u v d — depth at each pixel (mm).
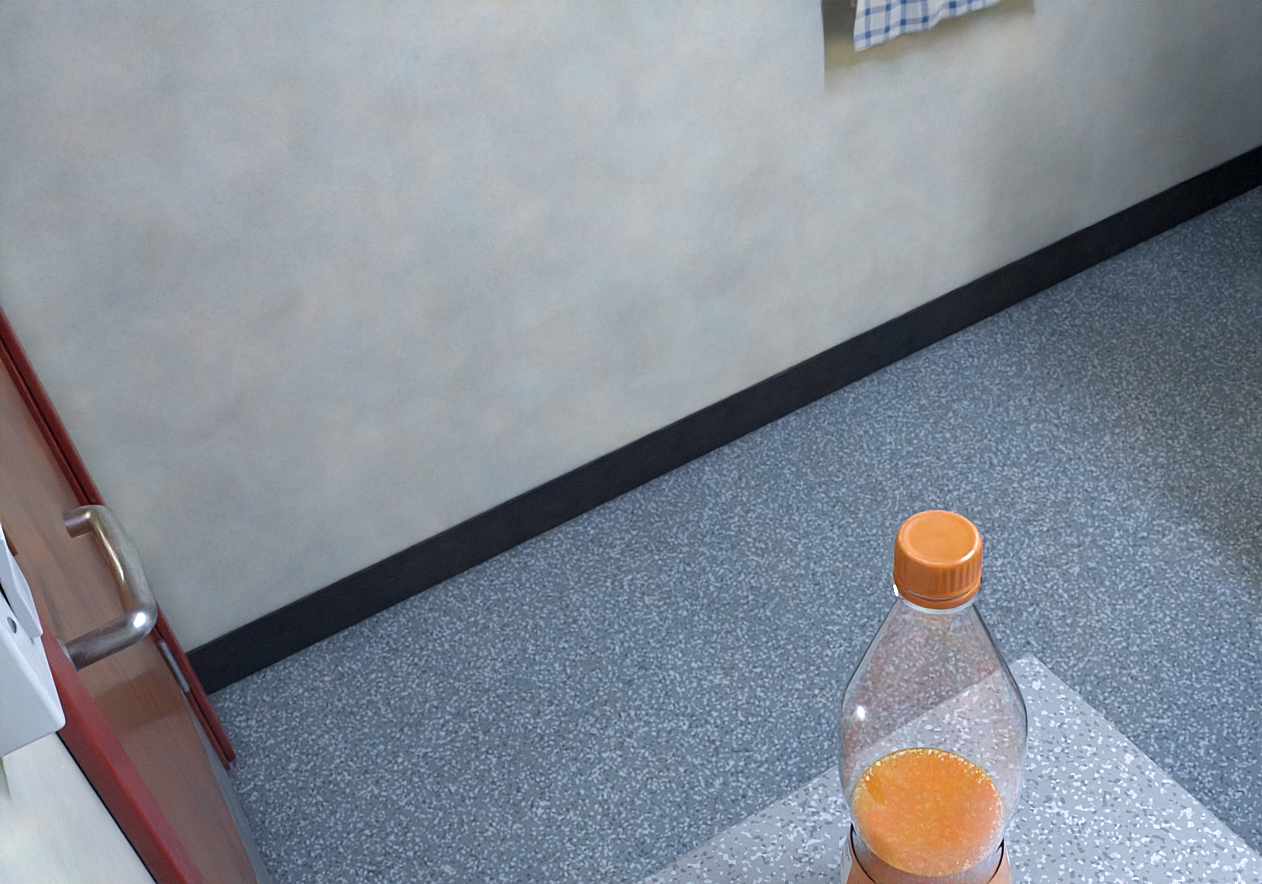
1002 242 2447
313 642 2114
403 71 1683
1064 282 2589
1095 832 698
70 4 1449
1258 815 1685
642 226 2007
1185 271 2566
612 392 2158
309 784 1912
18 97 1473
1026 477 2197
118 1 1471
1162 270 2578
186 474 1839
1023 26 2182
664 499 2269
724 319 2197
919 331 2455
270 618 2044
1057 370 2392
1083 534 2085
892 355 2453
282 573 2016
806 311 2284
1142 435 2237
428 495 2079
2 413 1181
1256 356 2351
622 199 1962
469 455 2077
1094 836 696
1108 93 2375
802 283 2243
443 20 1673
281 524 1966
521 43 1744
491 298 1938
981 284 2472
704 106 1946
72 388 1687
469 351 1970
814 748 1848
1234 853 679
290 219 1713
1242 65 2523
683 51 1877
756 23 1914
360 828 1844
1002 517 2135
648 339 2136
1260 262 2557
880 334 2404
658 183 1979
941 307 2450
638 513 2251
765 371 2313
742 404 2320
